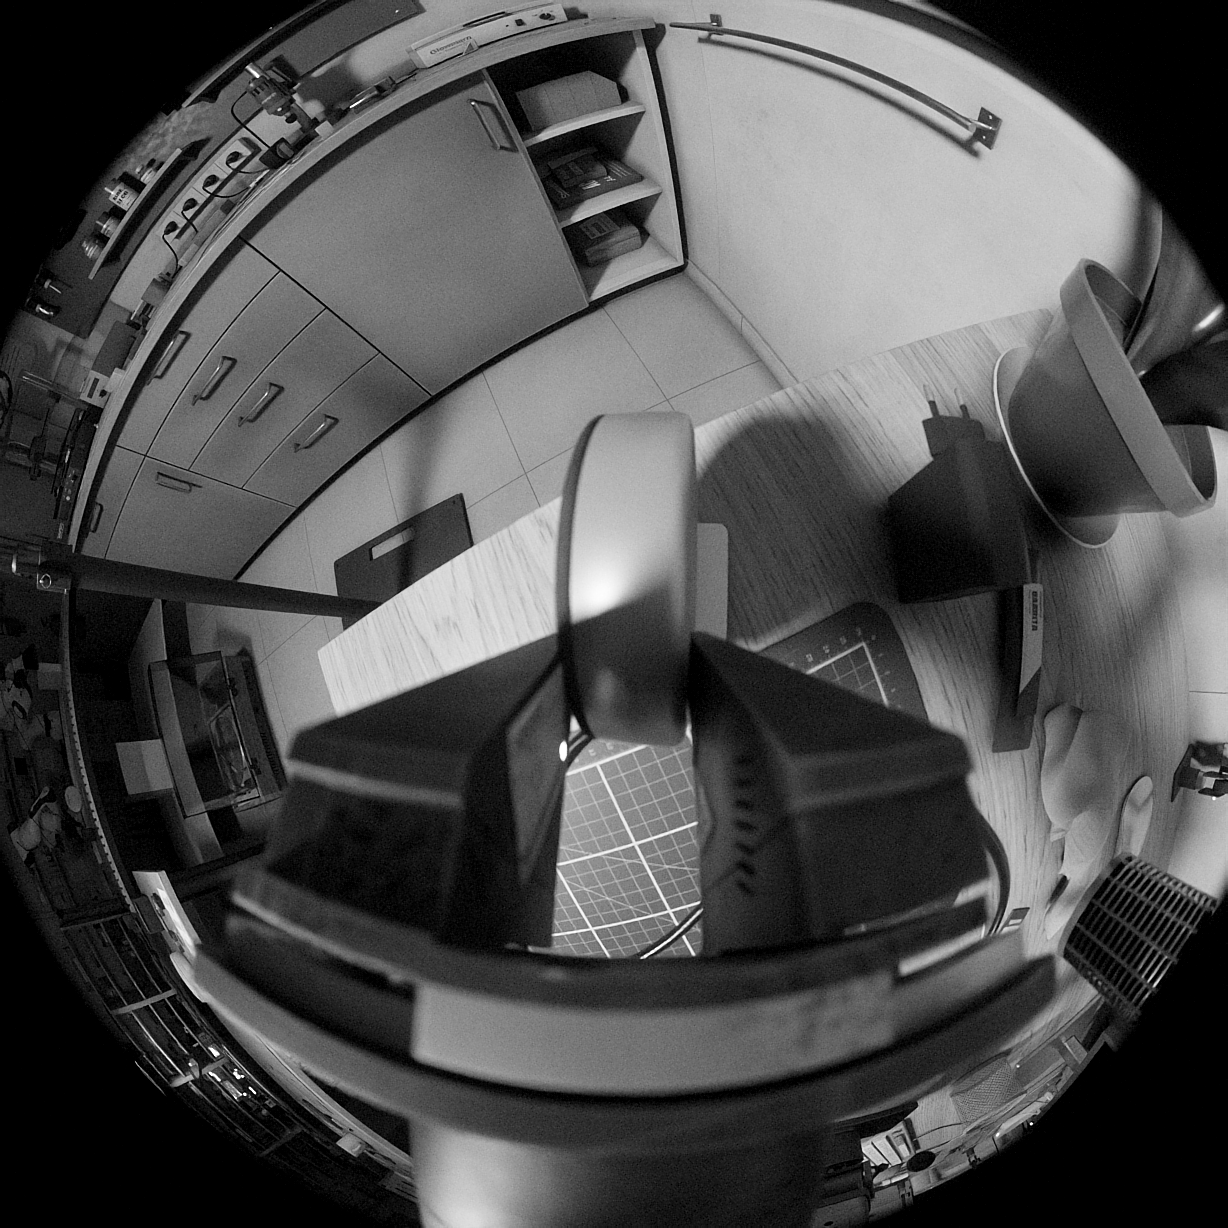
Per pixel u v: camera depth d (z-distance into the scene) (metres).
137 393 0.378
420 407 1.141
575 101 0.406
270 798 1.034
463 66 0.205
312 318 0.597
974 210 0.181
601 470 0.099
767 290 0.727
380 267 0.585
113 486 0.475
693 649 0.114
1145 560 0.144
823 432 0.211
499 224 0.624
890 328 0.469
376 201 0.432
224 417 0.651
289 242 0.398
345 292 0.592
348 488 1.177
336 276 0.542
